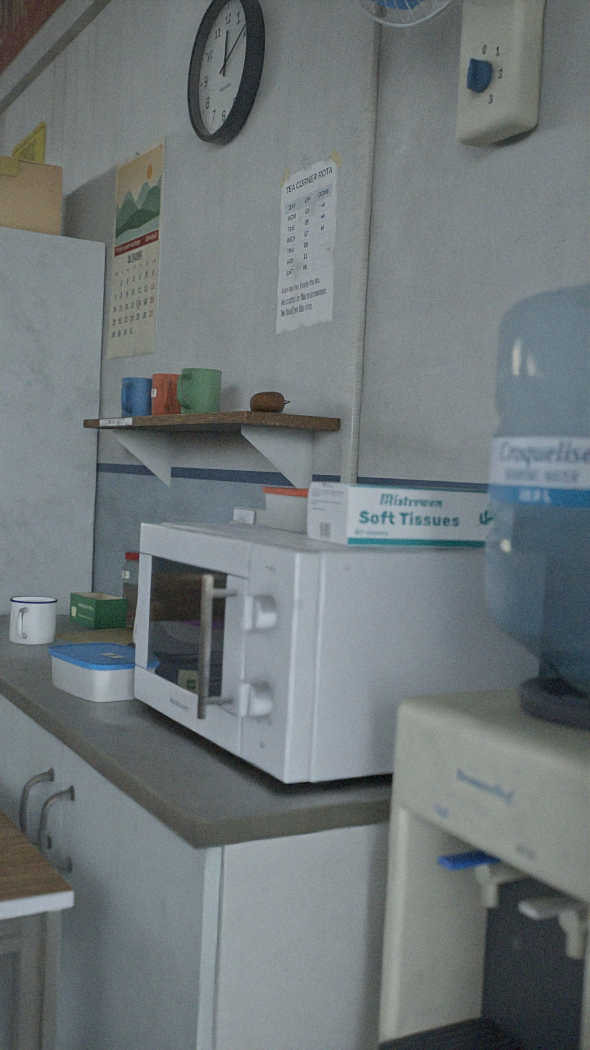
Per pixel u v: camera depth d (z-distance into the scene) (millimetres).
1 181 2941
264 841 1129
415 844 1112
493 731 984
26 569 2905
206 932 1105
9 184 2950
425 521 1292
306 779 1186
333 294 1924
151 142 2697
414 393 1704
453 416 1617
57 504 2935
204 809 1115
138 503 2729
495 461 1034
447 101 1644
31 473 2894
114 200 2924
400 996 1117
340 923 1184
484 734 990
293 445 1944
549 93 1449
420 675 1251
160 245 2629
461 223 1609
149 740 1383
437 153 1663
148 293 2686
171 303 2567
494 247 1542
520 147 1497
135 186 2779
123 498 2823
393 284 1761
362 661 1210
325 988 1180
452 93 1633
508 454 1004
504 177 1526
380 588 1215
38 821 1611
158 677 1488
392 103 1773
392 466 1754
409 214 1725
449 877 1138
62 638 2134
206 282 2396
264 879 1132
